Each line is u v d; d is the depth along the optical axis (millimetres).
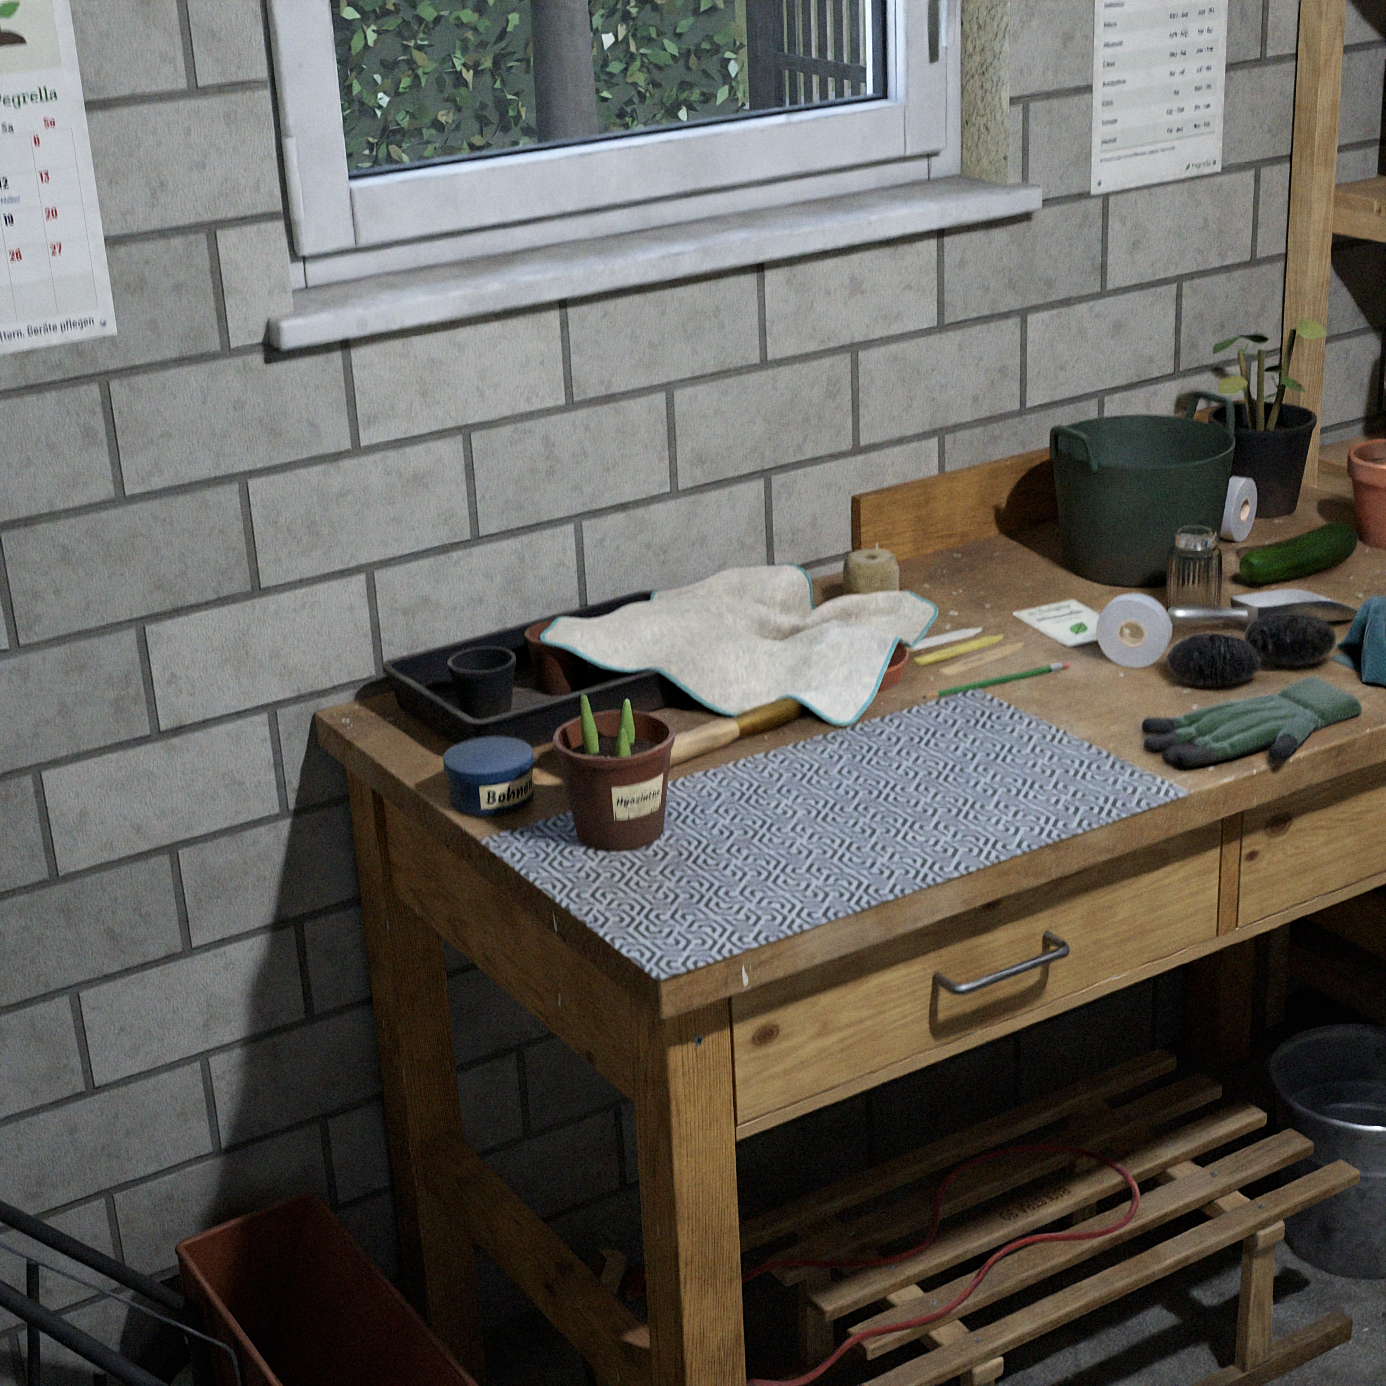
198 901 2449
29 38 2085
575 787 2091
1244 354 3018
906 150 2713
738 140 2586
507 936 2231
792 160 2632
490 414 2455
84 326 2192
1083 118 2755
